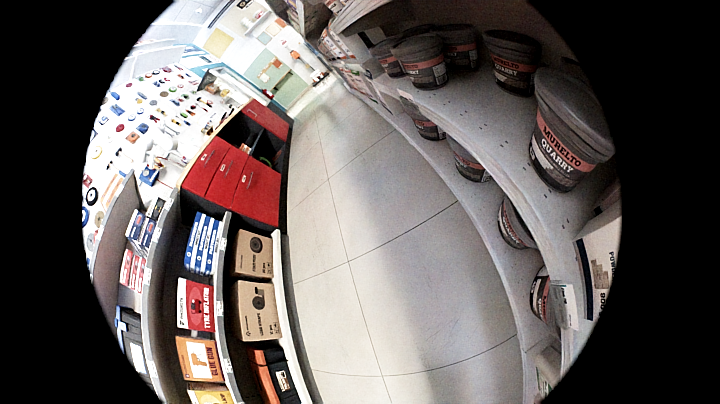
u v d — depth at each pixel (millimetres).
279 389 342
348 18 154
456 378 227
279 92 3319
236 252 698
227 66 1964
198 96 1041
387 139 872
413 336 419
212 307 419
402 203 671
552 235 68
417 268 529
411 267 545
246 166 1010
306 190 1191
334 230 855
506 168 132
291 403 300
